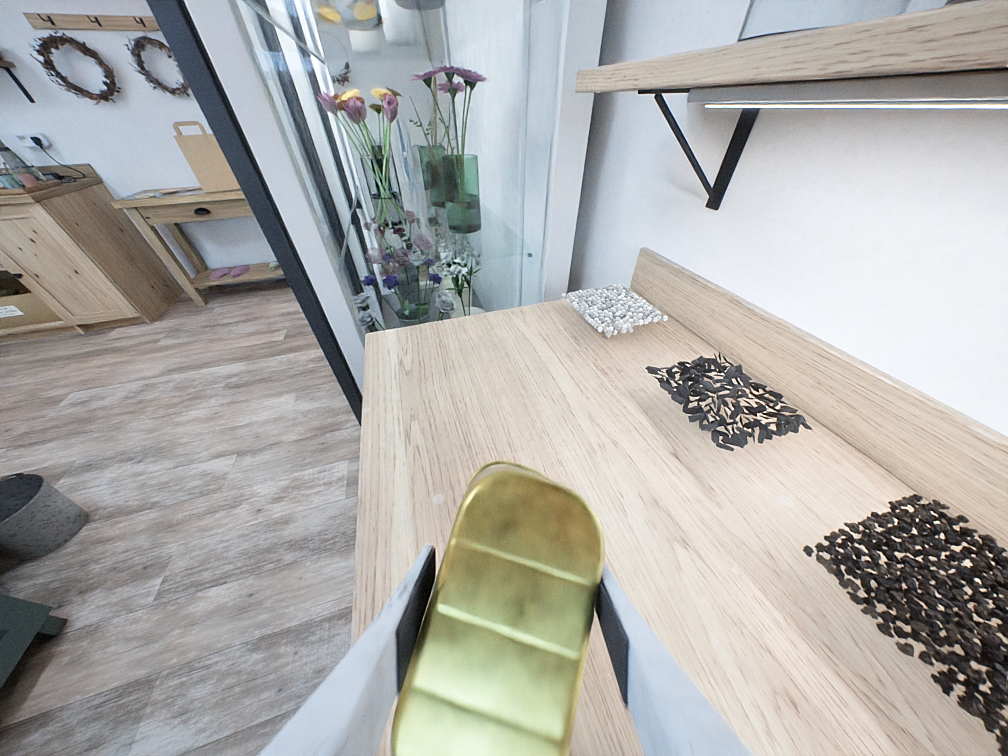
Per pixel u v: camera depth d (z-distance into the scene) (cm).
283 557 112.8
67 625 99.4
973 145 26.8
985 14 14.3
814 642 24.3
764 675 23.0
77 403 175.2
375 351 54.3
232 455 146.5
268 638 95.7
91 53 185.6
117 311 225.4
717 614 25.8
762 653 23.9
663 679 7.2
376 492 34.5
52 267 201.0
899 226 31.6
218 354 207.1
